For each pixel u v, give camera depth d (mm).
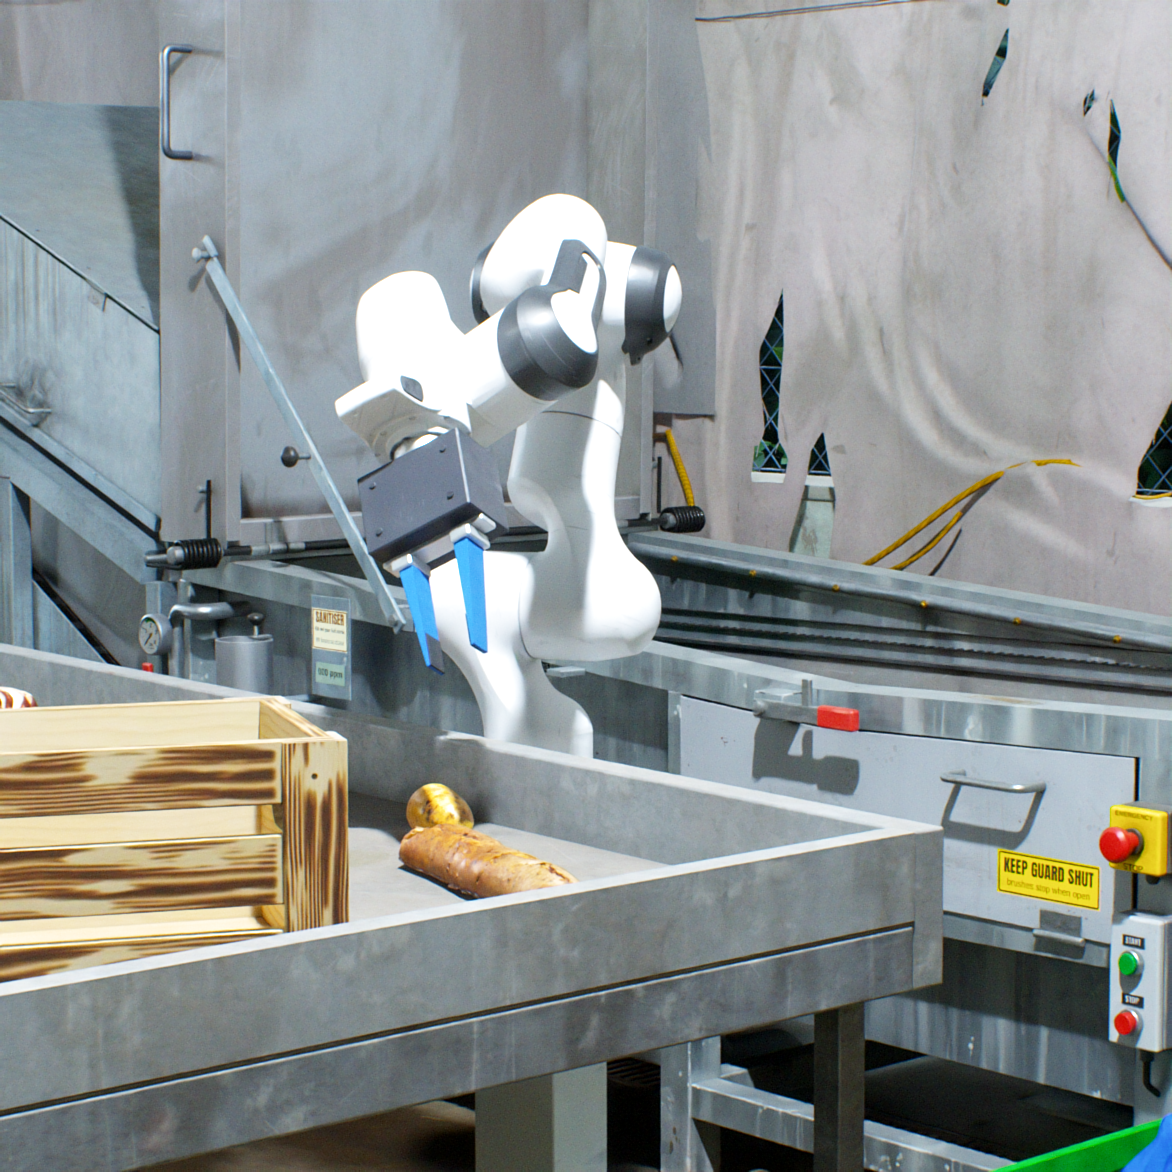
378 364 2617
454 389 2602
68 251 4964
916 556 5466
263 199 4726
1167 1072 3269
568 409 3063
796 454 5734
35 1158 1774
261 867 2015
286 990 1888
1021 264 5260
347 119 4819
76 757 1970
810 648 4816
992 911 3439
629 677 3889
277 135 4731
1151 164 5027
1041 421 5262
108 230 5123
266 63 4703
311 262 4800
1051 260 5208
